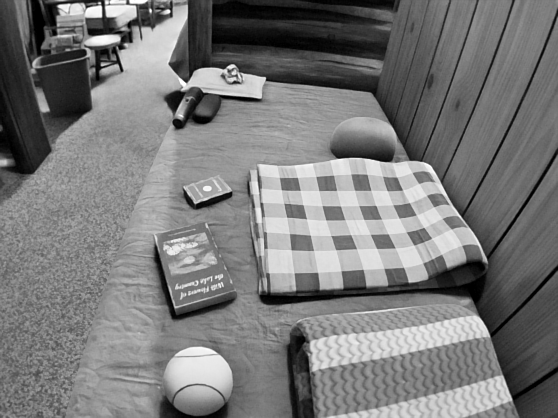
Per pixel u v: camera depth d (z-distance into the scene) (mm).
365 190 807
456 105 781
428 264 646
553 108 466
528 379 468
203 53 1253
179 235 657
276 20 1207
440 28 841
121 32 3207
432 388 400
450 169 809
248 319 569
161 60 2917
